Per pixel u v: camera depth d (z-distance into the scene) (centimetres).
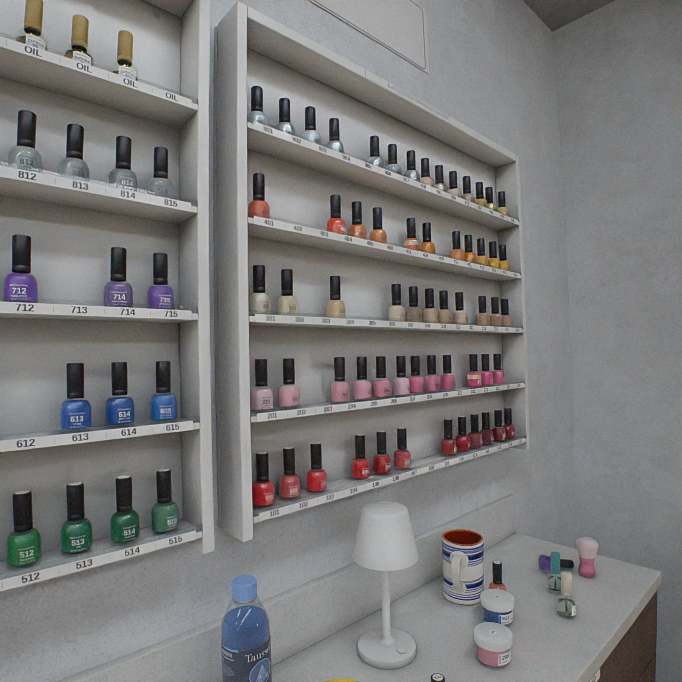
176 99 55.1
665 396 128.1
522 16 136.8
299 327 74.0
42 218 50.4
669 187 127.0
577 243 146.9
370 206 86.0
